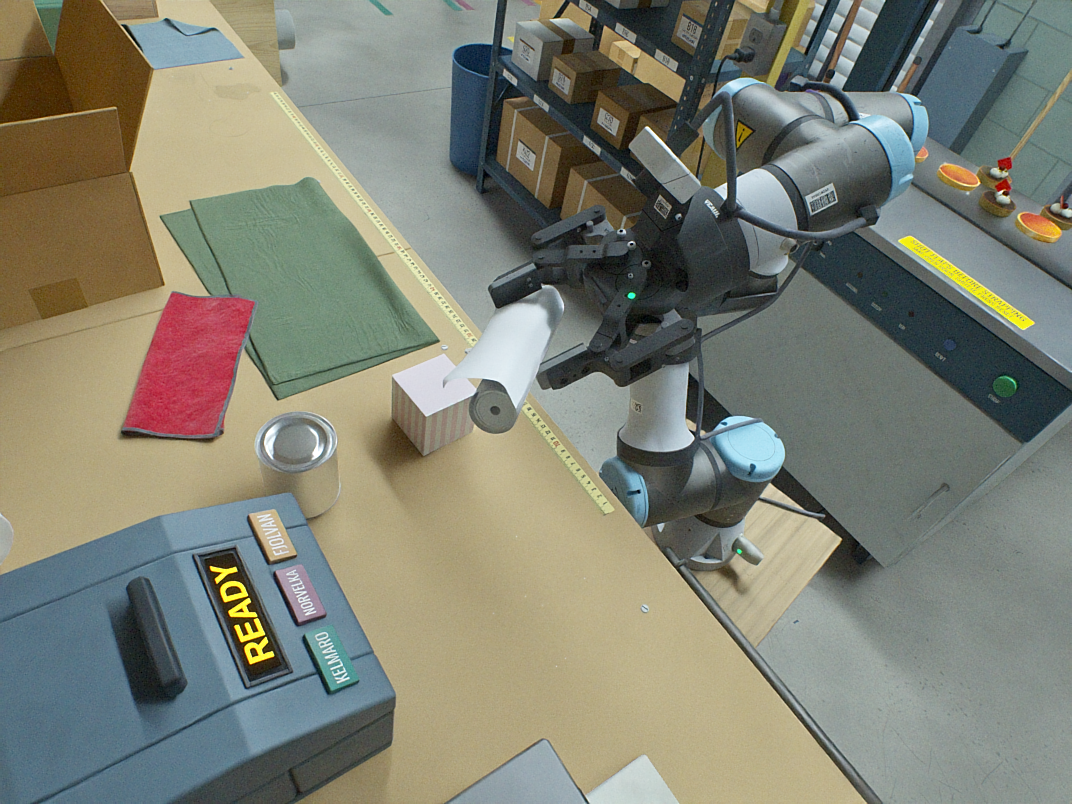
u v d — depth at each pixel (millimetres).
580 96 2242
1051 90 2898
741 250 457
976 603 1846
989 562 1945
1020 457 1604
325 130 2895
